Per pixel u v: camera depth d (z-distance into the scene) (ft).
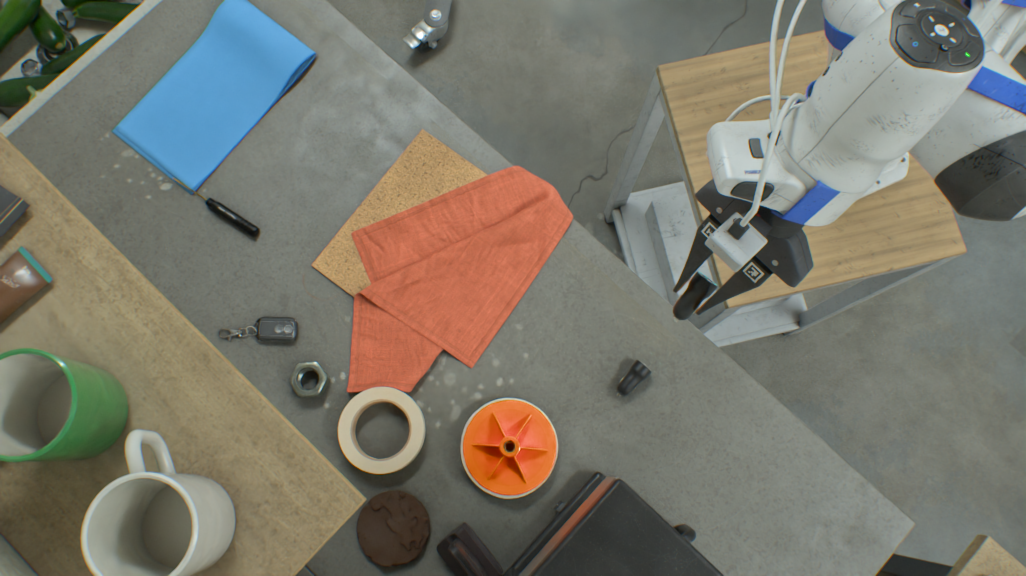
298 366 3.805
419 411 3.756
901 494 6.629
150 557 2.223
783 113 2.148
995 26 3.020
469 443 3.730
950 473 6.665
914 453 6.698
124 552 2.120
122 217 4.032
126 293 2.413
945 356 6.865
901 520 3.739
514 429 3.744
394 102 4.162
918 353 6.870
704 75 4.500
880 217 4.332
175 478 2.032
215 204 3.993
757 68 4.509
